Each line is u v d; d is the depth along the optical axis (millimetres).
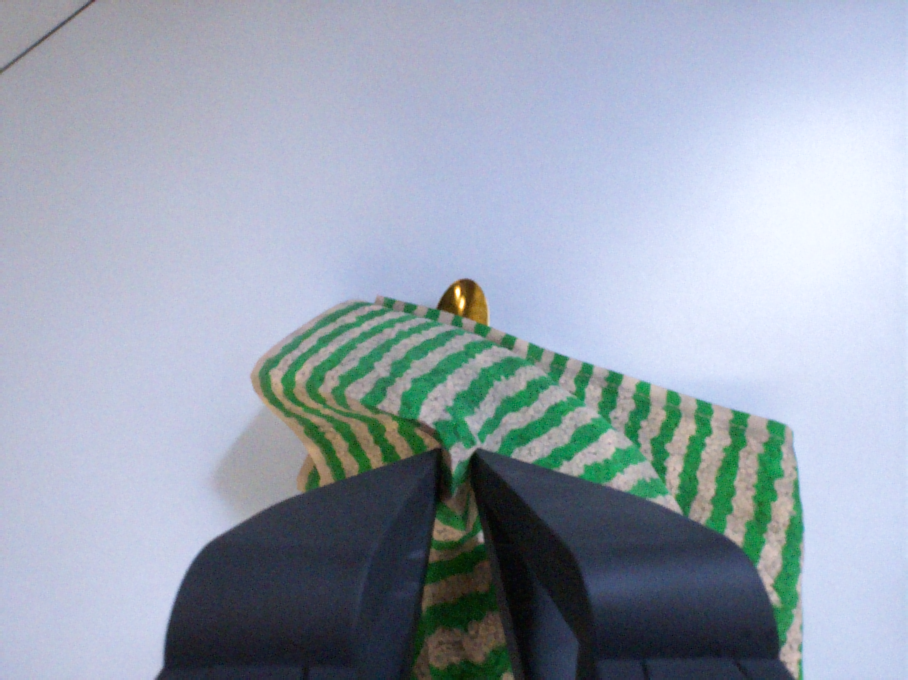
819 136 201
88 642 174
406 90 239
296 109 245
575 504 63
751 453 152
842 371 170
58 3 285
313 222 221
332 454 166
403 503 65
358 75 247
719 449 157
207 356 206
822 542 154
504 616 82
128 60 274
